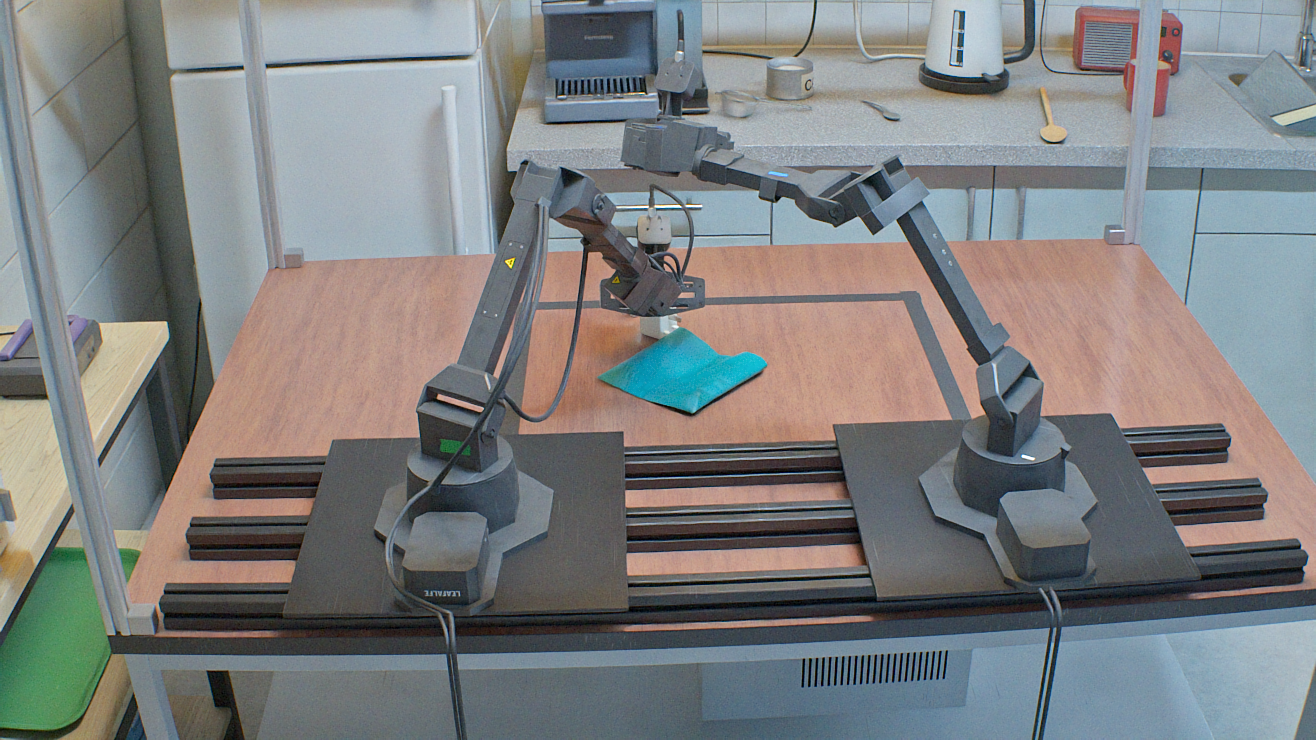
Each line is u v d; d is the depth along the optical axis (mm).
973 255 2577
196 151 2612
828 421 2086
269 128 2468
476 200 2662
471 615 1631
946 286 1734
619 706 2367
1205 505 1822
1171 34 2974
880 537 1753
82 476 1565
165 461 2234
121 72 3106
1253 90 3008
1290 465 1951
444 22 2514
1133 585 1701
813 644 1712
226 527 1795
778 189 1808
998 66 2897
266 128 2458
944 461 1881
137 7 3122
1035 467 1737
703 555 1809
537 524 1773
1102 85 2953
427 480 1723
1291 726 2574
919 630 1697
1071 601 1706
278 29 2513
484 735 2306
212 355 2799
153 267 3340
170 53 2528
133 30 3145
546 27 2812
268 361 2269
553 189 1771
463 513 1713
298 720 2332
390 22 2512
